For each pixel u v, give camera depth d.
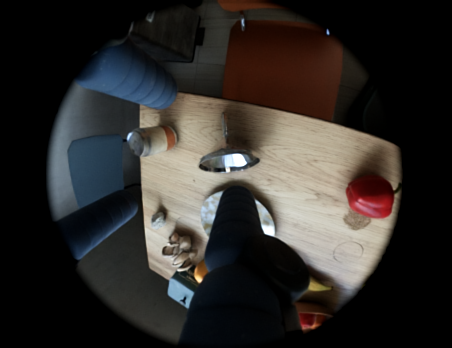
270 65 0.526
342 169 0.293
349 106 0.798
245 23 0.493
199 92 1.104
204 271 0.458
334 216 0.328
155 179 0.499
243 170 0.375
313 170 0.316
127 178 1.267
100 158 0.699
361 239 0.318
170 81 0.054
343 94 0.791
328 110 0.496
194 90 1.113
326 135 0.286
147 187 0.527
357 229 0.314
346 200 0.308
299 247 0.385
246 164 0.361
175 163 0.446
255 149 0.348
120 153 0.784
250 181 0.377
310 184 0.327
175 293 0.535
